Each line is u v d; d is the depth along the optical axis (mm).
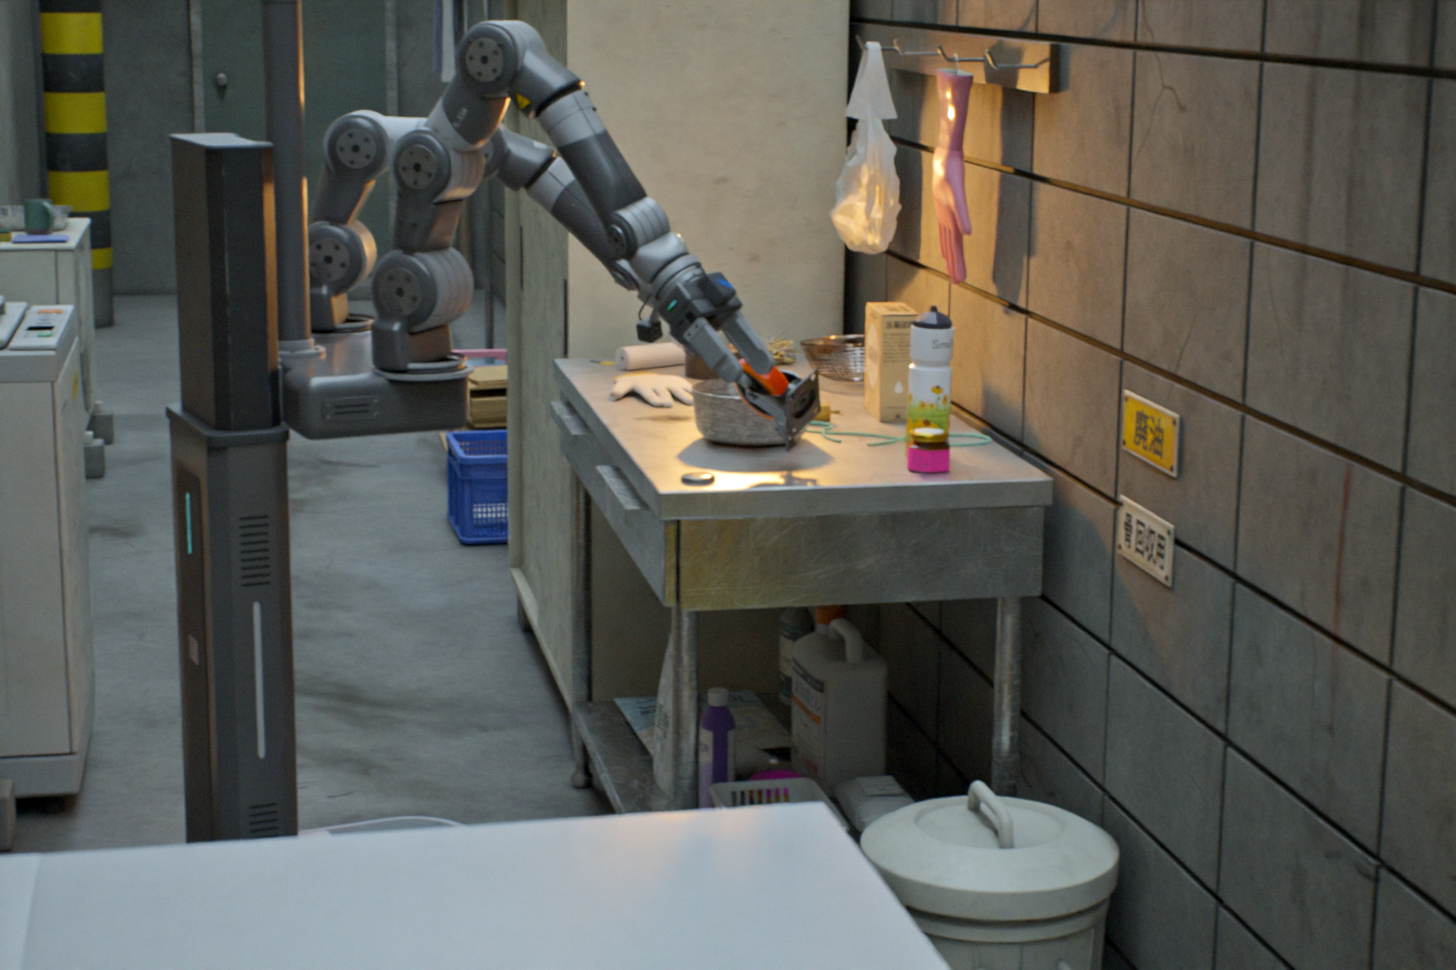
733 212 4473
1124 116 3138
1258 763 2812
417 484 7121
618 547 4563
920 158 4091
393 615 5684
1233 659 2844
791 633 4408
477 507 6356
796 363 4346
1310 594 2630
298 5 3118
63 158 9919
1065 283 3385
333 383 3031
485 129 2990
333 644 5437
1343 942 2577
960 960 3078
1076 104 3317
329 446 7671
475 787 4499
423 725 4864
